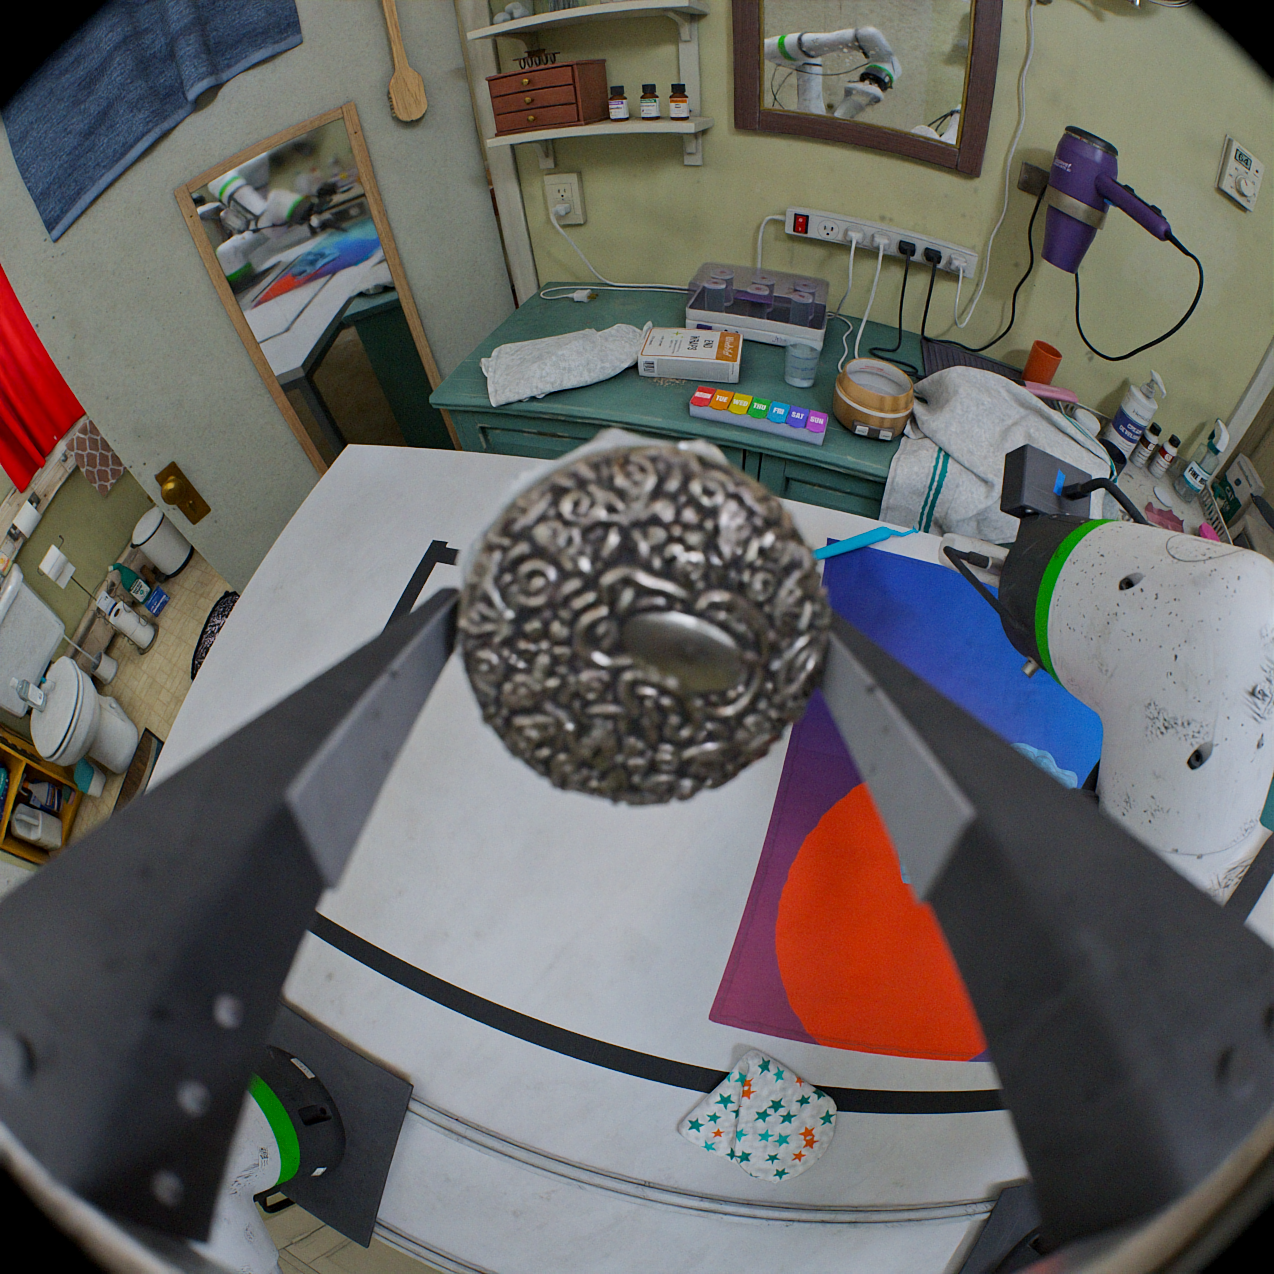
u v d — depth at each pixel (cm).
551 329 86.3
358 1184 26.8
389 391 101.6
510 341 85.3
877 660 7.5
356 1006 39.3
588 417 73.5
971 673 53.2
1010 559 27.8
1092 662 19.1
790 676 8.0
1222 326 44.8
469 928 43.7
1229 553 12.0
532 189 80.3
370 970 41.3
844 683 7.8
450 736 53.4
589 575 6.9
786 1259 24.2
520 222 86.4
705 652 7.4
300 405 88.5
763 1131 32.0
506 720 7.6
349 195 63.7
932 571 60.1
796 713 8.3
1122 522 20.2
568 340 77.4
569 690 7.3
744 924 43.0
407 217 75.2
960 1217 22.4
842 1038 36.7
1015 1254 16.3
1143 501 69.9
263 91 35.9
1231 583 11.3
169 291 52.1
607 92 57.6
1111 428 71.9
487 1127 33.6
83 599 145.4
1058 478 29.0
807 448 66.4
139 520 159.1
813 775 49.3
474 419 82.9
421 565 64.9
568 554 6.9
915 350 79.8
